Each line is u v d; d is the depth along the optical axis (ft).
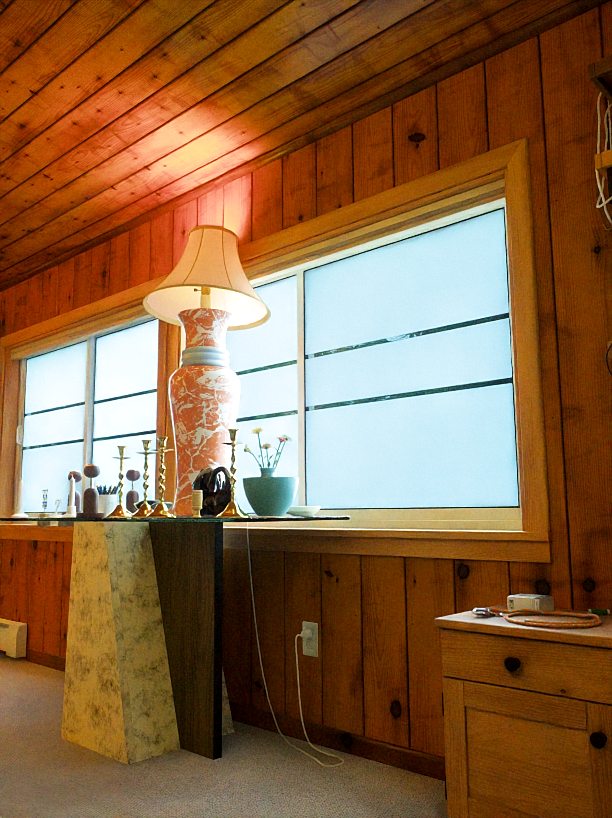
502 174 7.055
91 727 7.821
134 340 12.061
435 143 7.630
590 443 6.194
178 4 7.241
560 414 6.411
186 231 10.558
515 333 6.778
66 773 7.071
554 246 6.597
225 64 7.956
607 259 6.250
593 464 6.159
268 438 9.610
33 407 14.068
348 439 8.504
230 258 9.050
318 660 8.042
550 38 6.829
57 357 13.597
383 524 7.986
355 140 8.428
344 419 8.577
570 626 5.151
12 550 13.343
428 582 7.166
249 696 8.731
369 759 7.385
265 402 9.718
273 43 7.576
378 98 8.113
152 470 11.347
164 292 9.354
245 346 10.111
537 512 6.407
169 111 8.837
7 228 12.307
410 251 8.148
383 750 7.280
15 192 11.135
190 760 7.410
